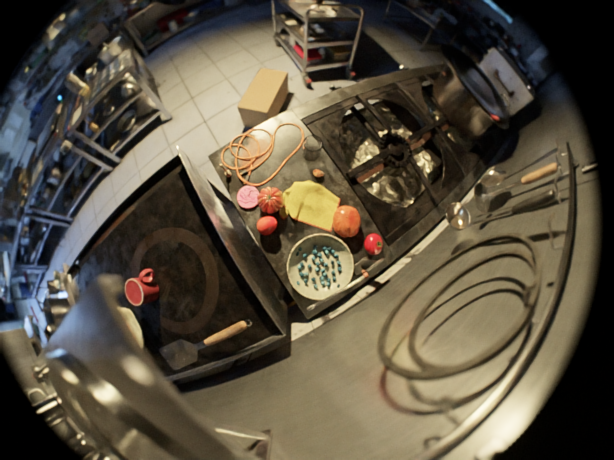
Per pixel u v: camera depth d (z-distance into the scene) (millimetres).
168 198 650
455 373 107
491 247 341
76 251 1444
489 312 201
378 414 185
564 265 55
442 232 722
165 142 1537
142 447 65
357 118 1000
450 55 584
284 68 1605
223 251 627
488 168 869
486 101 572
